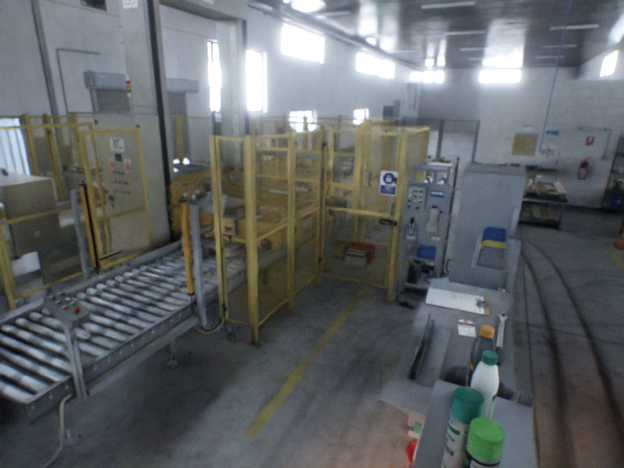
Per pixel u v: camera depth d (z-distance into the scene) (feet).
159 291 13.650
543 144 33.297
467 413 2.694
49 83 24.125
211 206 20.915
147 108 16.681
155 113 16.622
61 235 16.892
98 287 13.842
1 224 14.143
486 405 2.918
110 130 14.173
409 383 5.129
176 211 17.711
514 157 34.485
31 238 15.808
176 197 17.831
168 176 17.499
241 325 13.587
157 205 17.287
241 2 20.010
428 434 3.284
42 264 16.377
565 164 33.029
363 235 23.160
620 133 30.917
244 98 21.799
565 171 33.167
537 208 29.579
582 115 31.618
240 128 22.006
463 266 11.222
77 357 9.035
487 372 2.960
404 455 9.266
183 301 12.868
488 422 2.531
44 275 15.893
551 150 33.162
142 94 16.583
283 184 13.703
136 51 16.084
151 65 16.007
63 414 9.241
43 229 15.568
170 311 12.530
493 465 2.448
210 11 18.977
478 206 10.598
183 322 12.482
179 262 16.060
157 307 12.749
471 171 10.454
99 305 12.806
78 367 9.114
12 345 10.530
